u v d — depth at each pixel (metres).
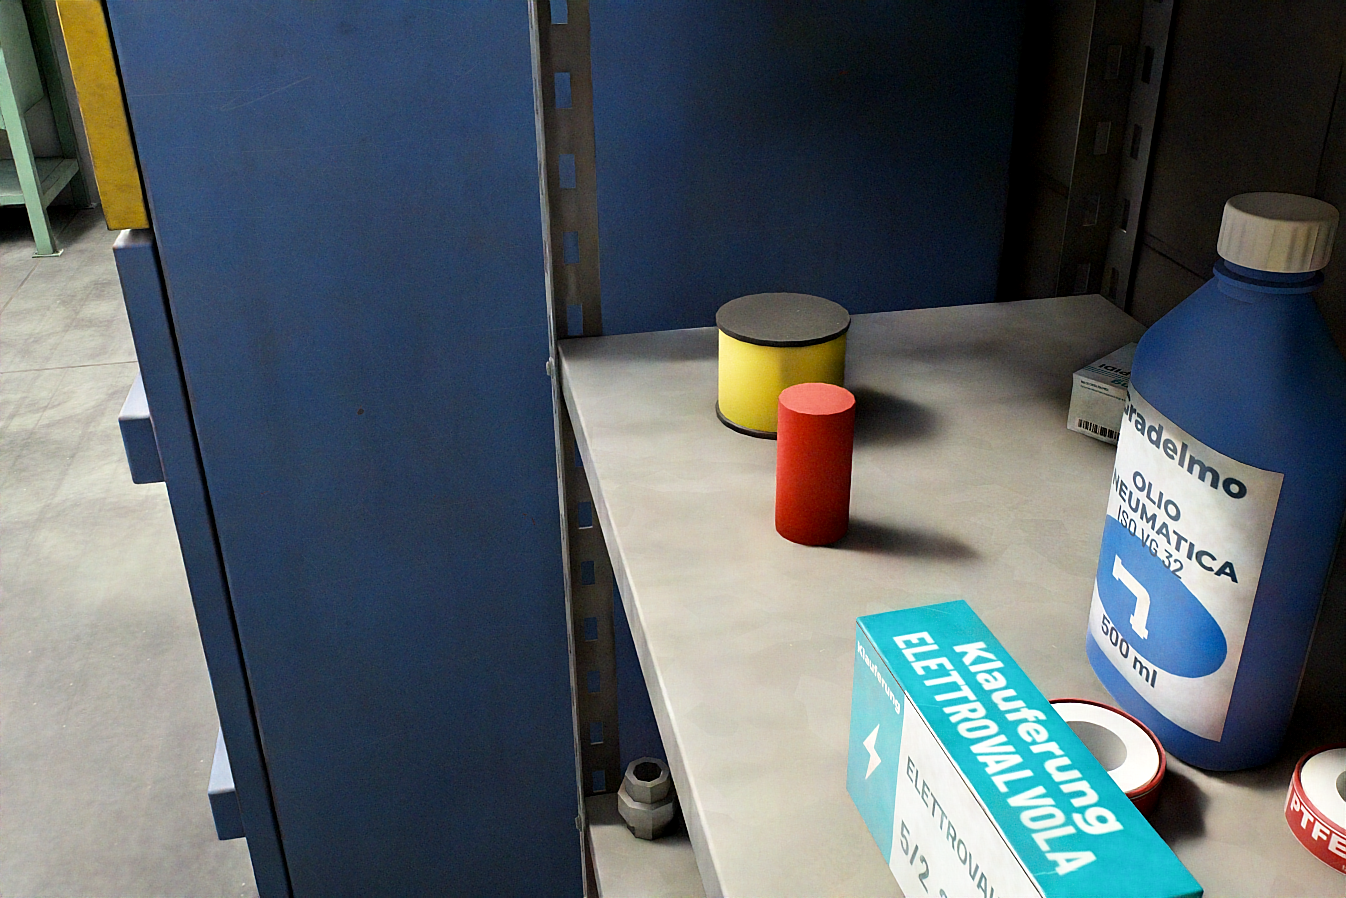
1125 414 0.472
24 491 2.628
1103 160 0.863
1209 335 0.425
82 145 4.419
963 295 1.010
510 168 0.893
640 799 0.965
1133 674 0.480
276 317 0.909
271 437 0.949
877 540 0.610
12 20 3.969
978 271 1.003
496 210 0.905
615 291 0.951
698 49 0.881
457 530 1.016
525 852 1.186
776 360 0.685
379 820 1.135
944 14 0.904
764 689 0.509
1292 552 0.416
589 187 0.801
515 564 1.042
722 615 0.555
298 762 1.089
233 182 0.860
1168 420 0.438
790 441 0.586
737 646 0.535
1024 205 1.028
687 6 0.867
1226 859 0.426
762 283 0.971
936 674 0.395
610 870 0.954
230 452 0.948
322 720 1.074
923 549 0.602
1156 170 0.836
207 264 0.882
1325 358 0.403
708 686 0.511
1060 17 0.940
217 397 0.927
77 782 1.846
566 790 1.162
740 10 0.875
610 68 0.876
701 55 0.884
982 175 0.967
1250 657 0.436
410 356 0.942
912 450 0.693
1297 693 0.454
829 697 0.504
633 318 0.963
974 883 0.357
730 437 0.709
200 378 0.918
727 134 0.913
